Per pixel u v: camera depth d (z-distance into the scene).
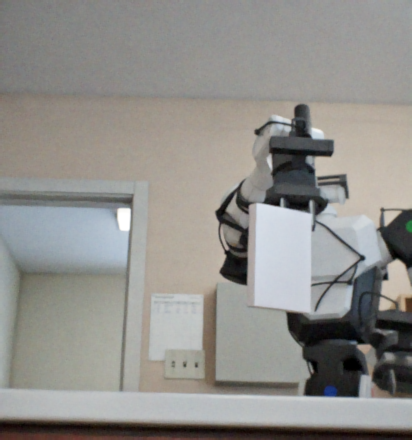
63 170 3.647
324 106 3.792
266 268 1.527
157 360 3.345
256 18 3.226
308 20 3.230
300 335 2.058
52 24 3.292
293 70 3.558
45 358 5.909
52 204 3.677
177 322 3.404
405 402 1.038
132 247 3.510
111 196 3.612
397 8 3.149
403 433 1.055
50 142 3.696
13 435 1.034
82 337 5.970
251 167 3.672
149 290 3.455
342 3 3.128
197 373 3.327
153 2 3.148
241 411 1.030
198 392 3.305
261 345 3.290
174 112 3.764
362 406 1.035
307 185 1.650
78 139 3.704
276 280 1.535
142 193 3.602
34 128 3.720
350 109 3.789
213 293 3.456
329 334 2.038
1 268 5.497
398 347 1.659
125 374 3.313
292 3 3.135
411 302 3.262
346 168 3.679
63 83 3.697
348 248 2.032
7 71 3.616
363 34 3.307
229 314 3.334
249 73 3.588
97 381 5.857
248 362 3.264
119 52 3.462
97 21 3.267
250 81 3.647
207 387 3.313
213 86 3.692
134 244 3.515
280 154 1.696
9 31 3.342
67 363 5.899
